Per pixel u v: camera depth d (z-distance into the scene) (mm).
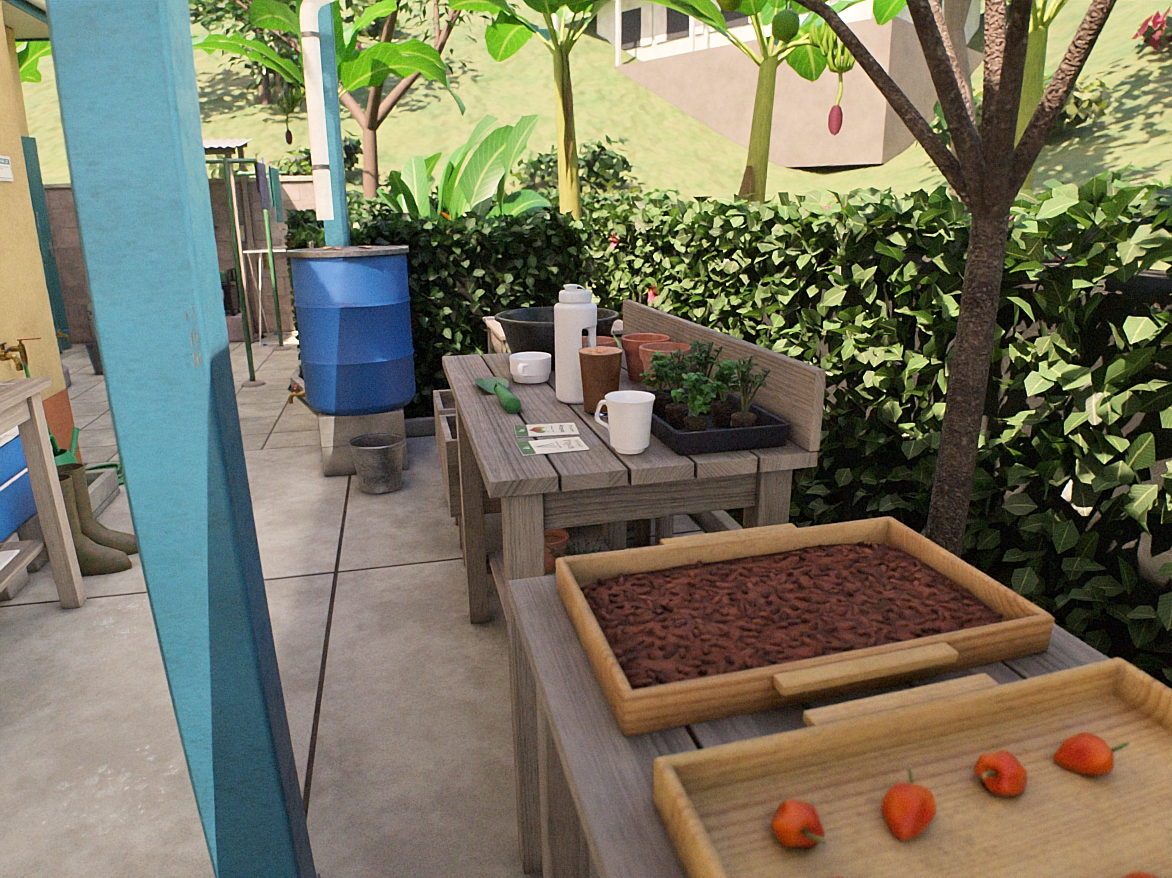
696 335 1666
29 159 6646
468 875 1380
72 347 7374
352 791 1591
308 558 2702
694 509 1262
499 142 6618
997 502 1704
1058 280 1464
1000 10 992
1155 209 1205
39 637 2167
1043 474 1491
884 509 1966
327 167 3522
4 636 2167
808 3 1129
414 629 2235
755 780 614
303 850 1114
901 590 900
